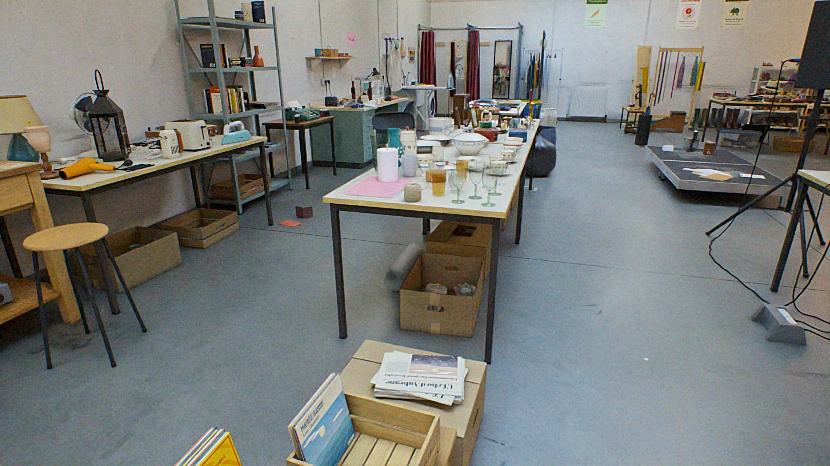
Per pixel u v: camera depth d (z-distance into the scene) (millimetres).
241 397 1891
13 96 2472
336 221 2071
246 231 3748
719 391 1909
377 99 6094
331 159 5959
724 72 9371
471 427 1514
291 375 2025
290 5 5220
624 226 3834
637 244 3457
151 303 2629
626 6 9476
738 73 9306
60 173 2334
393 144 2519
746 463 1560
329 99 5782
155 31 3514
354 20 6853
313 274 2988
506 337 2301
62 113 2900
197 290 2780
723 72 9376
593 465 1564
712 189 4360
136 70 3391
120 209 3381
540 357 2144
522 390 1929
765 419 1753
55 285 2349
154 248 2921
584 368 2064
